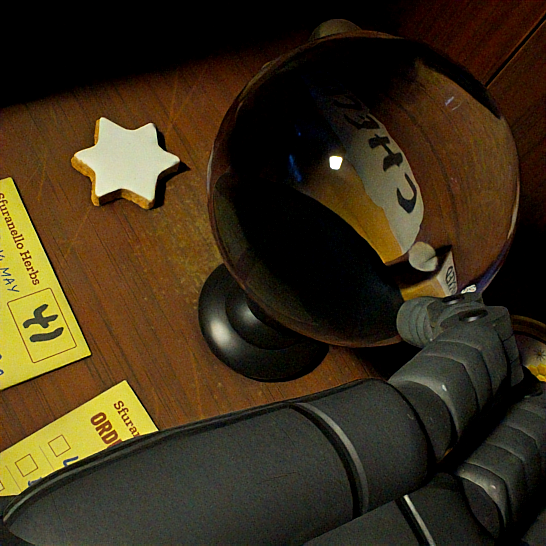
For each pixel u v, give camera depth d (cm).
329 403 10.8
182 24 47.3
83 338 37.8
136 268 40.3
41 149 41.4
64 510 9.2
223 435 10.2
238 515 9.6
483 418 14.1
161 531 9.2
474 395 12.2
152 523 9.3
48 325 37.6
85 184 41.3
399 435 10.6
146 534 9.2
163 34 46.6
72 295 38.8
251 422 10.4
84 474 9.6
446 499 11.1
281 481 9.9
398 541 10.4
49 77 43.2
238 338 38.6
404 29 50.3
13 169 40.5
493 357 13.0
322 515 10.1
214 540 9.4
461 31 46.6
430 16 48.2
